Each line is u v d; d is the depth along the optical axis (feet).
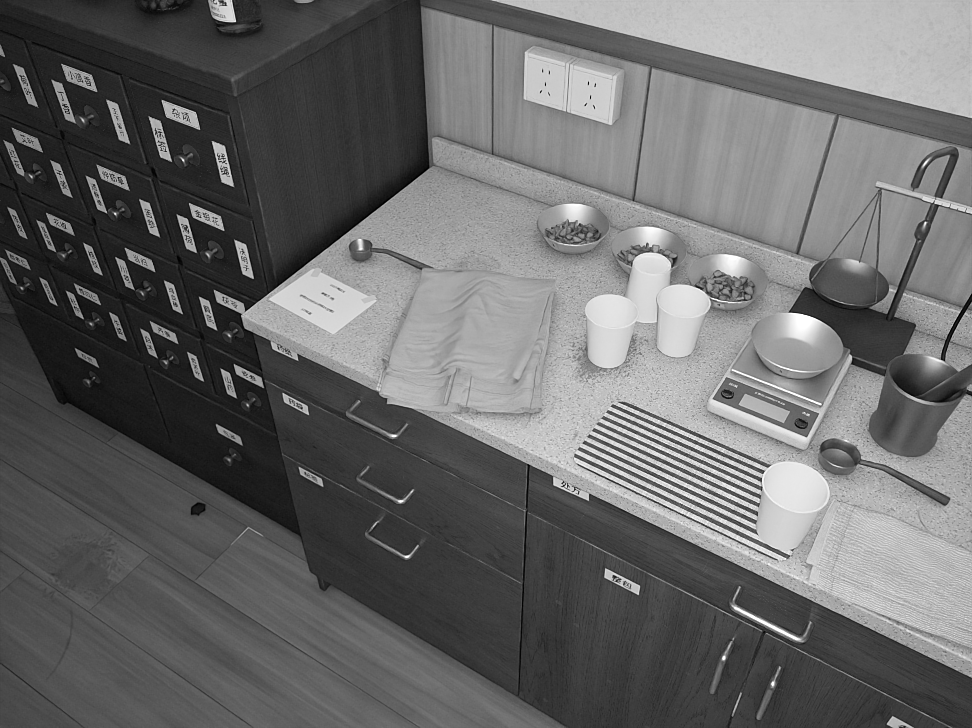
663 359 4.658
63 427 8.109
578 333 4.806
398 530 5.504
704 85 4.709
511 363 4.493
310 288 5.084
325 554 6.315
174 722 6.158
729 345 4.733
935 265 4.604
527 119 5.455
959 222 4.413
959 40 3.968
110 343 6.962
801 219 4.855
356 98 5.193
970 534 3.871
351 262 5.261
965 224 4.403
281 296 5.033
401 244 5.387
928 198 4.117
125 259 6.005
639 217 5.352
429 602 5.856
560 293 5.049
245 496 7.373
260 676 6.389
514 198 5.739
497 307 4.800
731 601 3.974
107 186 5.576
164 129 4.896
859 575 3.664
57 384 8.157
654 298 4.774
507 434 4.286
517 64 5.264
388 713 6.190
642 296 4.777
